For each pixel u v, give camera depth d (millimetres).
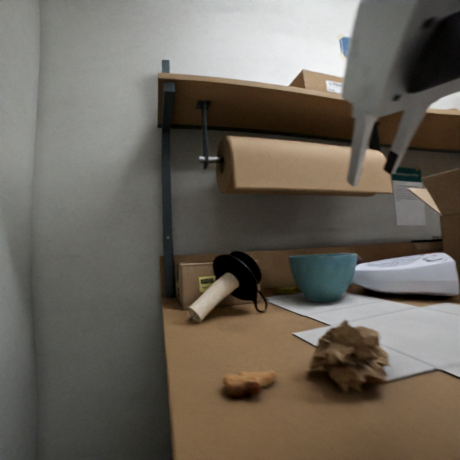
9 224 663
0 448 592
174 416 209
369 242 1055
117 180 863
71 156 836
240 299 623
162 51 932
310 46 1079
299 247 980
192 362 325
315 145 724
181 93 671
